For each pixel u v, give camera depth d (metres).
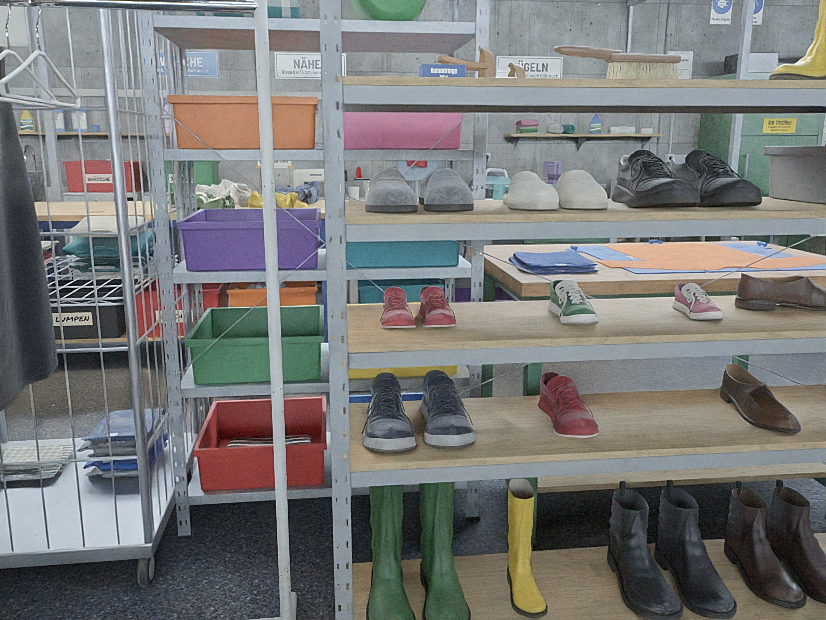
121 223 1.816
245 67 6.381
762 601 1.836
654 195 1.538
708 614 1.750
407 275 2.262
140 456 1.950
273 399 1.618
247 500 2.356
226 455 2.335
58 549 1.982
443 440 1.571
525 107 1.768
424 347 1.493
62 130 6.170
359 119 2.163
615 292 2.070
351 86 1.364
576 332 1.575
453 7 2.561
